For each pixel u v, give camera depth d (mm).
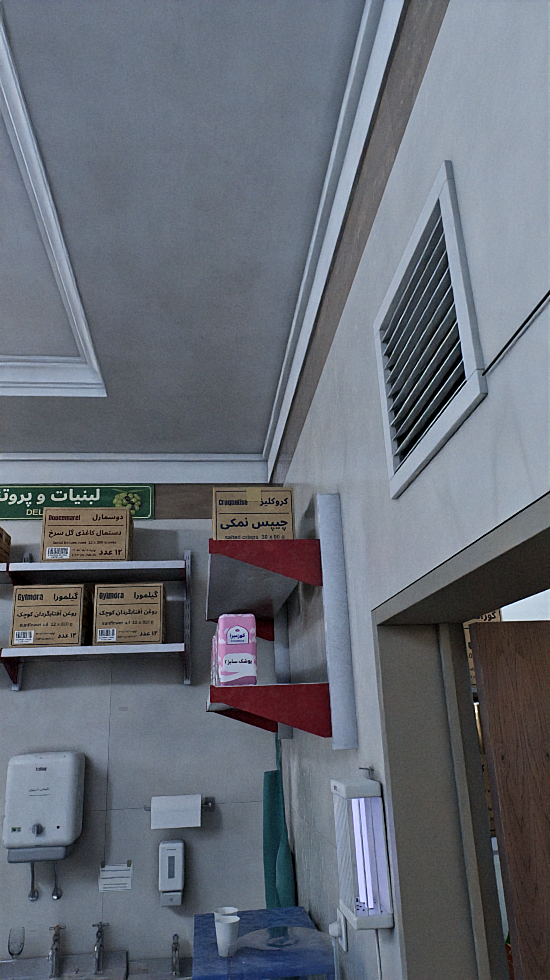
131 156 1735
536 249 770
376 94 1413
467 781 1388
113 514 3178
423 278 1151
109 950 2896
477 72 931
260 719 2841
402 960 1291
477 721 1423
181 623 3383
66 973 2834
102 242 2037
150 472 3615
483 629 1450
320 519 1830
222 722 3250
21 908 2912
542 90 755
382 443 1421
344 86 1568
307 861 2441
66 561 3078
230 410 3164
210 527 3563
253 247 2086
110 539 3136
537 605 3616
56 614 2996
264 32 1437
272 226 2001
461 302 959
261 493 2216
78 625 2992
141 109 1604
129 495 3564
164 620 3148
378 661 1458
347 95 1557
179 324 2469
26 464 3556
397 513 1315
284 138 1701
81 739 3158
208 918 2304
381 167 1421
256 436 3463
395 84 1318
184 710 3249
